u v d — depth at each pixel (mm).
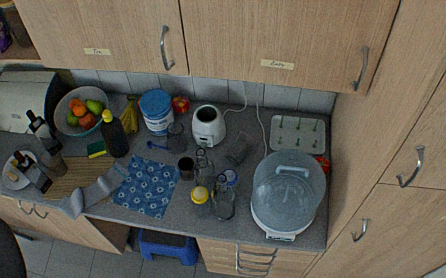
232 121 1563
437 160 729
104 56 996
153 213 1347
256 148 1490
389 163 779
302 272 1702
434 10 514
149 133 1540
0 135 1560
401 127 669
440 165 744
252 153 1478
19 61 1087
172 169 1445
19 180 1419
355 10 741
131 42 937
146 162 1464
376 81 877
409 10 639
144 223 1327
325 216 1326
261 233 1300
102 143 1489
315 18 784
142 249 2039
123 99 1644
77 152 1498
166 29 876
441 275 1471
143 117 1586
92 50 979
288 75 959
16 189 1381
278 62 924
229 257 1627
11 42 1129
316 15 776
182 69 1003
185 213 1348
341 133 1281
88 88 1583
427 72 550
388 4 705
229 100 1599
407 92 647
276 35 849
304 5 759
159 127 1481
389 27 757
